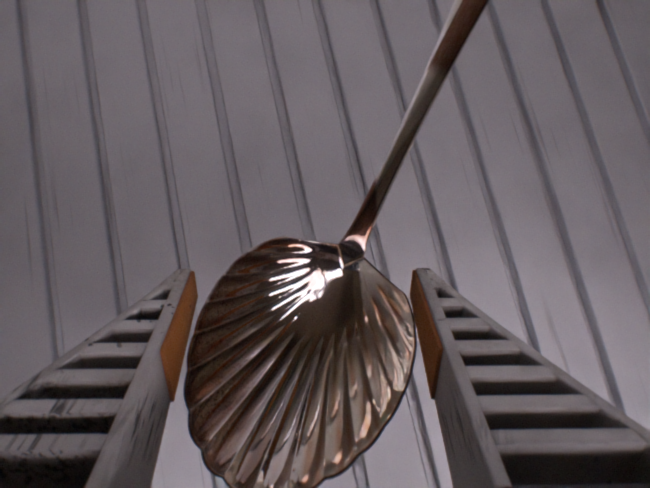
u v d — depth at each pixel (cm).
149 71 54.2
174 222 50.9
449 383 12.3
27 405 11.0
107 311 47.6
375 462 45.7
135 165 50.7
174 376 13.7
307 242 16.8
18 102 51.7
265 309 16.7
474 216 50.9
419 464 45.8
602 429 10.5
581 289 50.3
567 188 51.8
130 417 10.7
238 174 50.9
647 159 52.8
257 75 53.2
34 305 47.5
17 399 11.2
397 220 50.5
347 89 53.3
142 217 49.6
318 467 14.4
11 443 10.1
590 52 55.2
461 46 18.3
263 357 16.4
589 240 50.8
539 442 10.2
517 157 52.4
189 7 54.6
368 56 54.2
